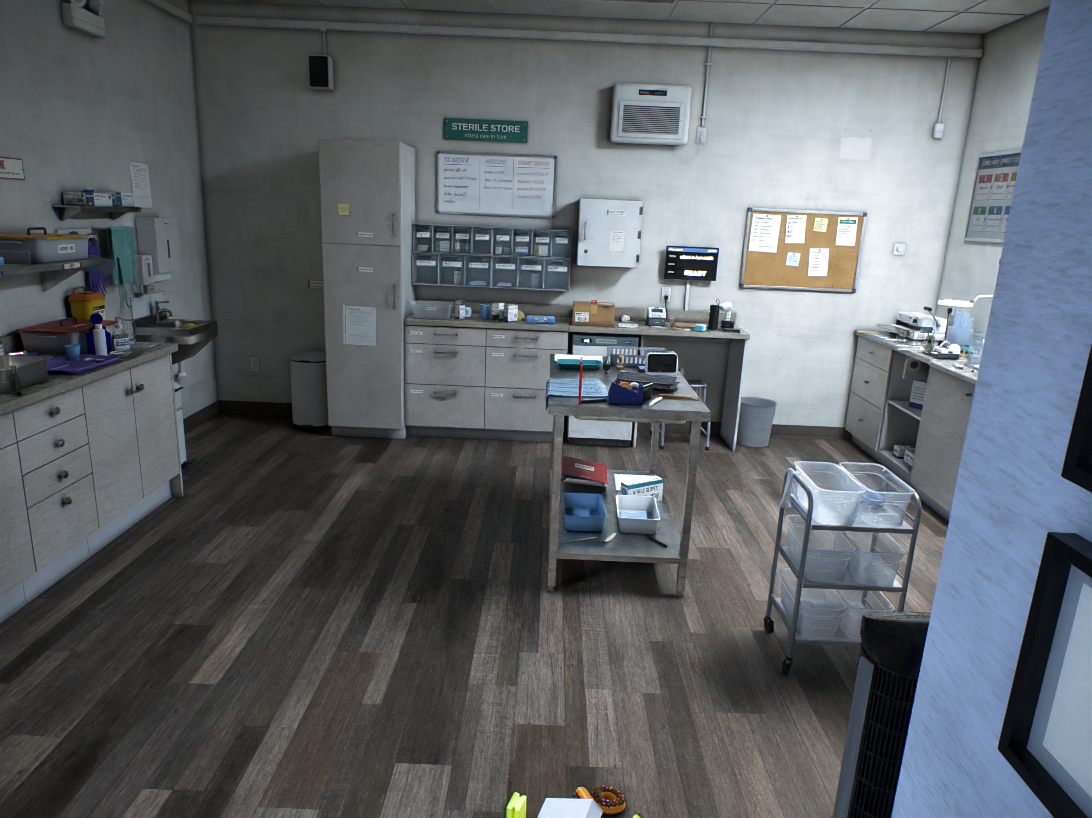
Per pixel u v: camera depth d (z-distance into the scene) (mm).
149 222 4752
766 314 5824
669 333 5369
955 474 4288
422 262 5567
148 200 4886
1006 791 1012
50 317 3985
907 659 1356
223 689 2654
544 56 5367
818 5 4780
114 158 4498
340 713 2555
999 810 1026
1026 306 1015
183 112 5298
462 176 5577
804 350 5893
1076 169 929
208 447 5217
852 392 5897
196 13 5323
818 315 5821
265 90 5449
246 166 5588
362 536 3924
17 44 3657
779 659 2982
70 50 4053
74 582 3337
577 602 3352
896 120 5448
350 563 3624
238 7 5310
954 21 4989
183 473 4707
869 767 1461
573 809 2018
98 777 2230
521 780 2290
